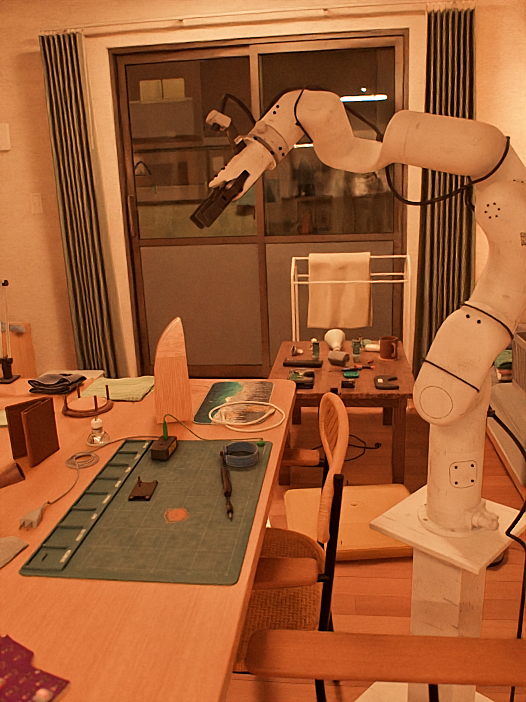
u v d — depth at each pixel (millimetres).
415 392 992
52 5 3431
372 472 2631
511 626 1686
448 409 958
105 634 696
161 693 610
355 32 3310
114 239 3752
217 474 1075
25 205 3761
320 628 1011
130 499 992
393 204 3542
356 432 3055
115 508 971
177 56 3494
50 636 695
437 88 3210
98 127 3584
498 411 2330
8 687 613
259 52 3405
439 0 3088
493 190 896
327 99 1037
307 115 1052
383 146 1008
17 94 3588
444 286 3452
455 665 763
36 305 3927
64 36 3320
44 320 3948
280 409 1366
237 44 3399
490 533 1078
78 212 3601
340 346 2947
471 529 1075
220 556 835
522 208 878
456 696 1165
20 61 3535
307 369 2555
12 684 617
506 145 986
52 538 892
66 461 1146
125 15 3401
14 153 3683
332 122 1047
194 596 758
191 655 661
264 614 1157
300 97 1081
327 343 2968
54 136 3489
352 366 2678
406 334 3693
